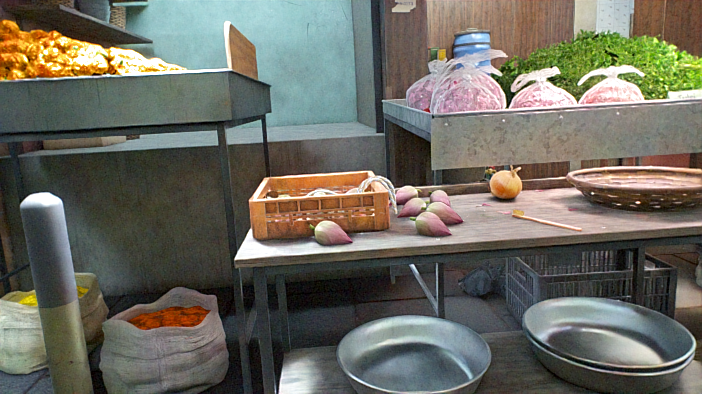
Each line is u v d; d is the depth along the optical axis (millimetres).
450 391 1064
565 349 1324
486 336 1460
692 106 1453
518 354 1350
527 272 1957
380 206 1044
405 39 2528
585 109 1434
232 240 1405
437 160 1433
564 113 1432
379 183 1149
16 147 2394
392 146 2621
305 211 1036
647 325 1343
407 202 1181
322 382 1268
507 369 1280
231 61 1393
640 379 1094
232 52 1418
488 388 1202
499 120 1424
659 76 1805
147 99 1291
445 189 1403
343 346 1298
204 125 1341
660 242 1003
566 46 2001
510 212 1172
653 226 991
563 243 969
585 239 970
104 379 1738
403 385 1231
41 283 1206
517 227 1039
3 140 1315
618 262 2229
